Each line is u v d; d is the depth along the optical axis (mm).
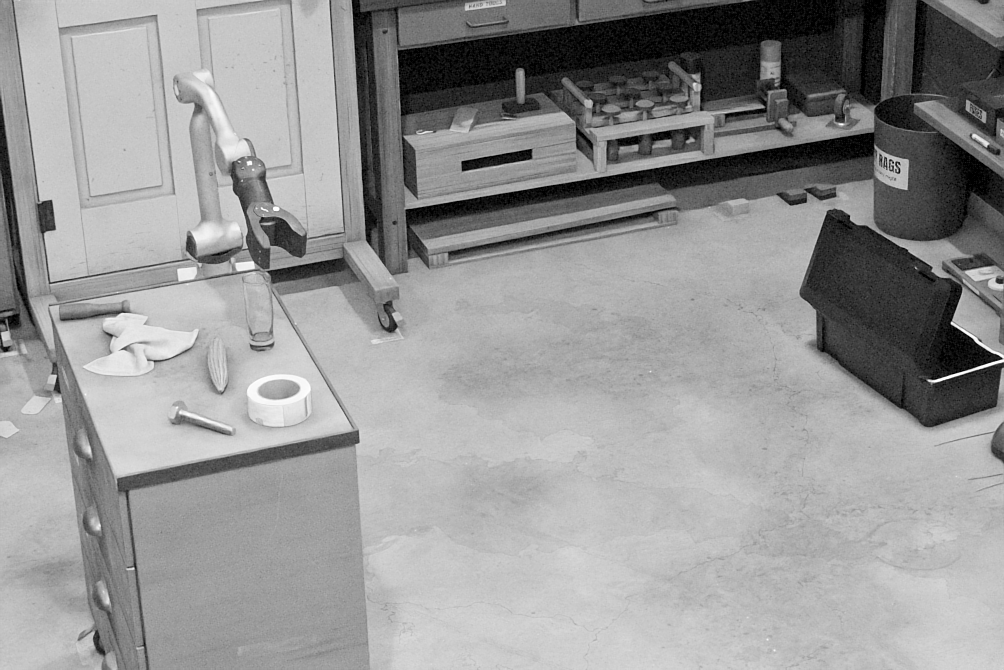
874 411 5907
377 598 5155
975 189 6925
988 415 5886
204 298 4635
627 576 5230
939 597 5149
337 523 4228
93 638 4939
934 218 6785
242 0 6050
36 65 5909
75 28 5919
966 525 5417
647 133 6756
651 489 5568
